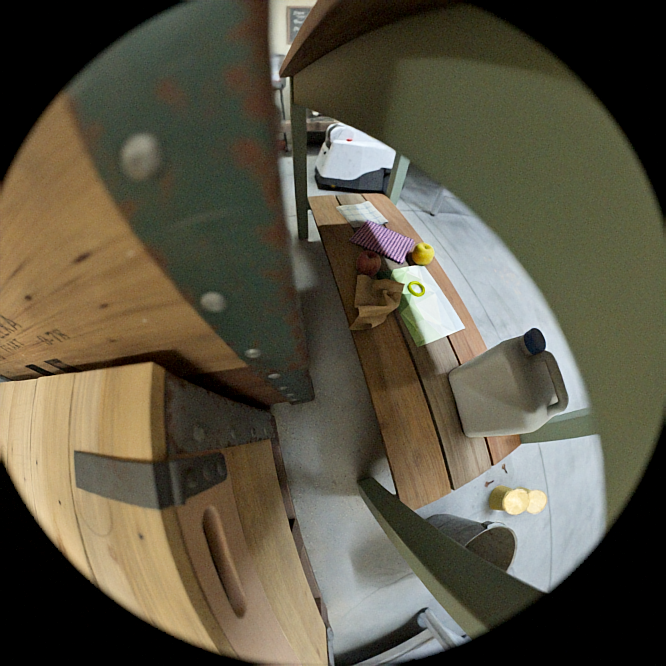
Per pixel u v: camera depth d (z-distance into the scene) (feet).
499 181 0.175
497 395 0.982
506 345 0.947
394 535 0.686
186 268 0.320
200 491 0.428
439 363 1.631
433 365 1.622
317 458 1.838
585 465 1.315
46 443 0.221
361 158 3.594
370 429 2.004
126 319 0.389
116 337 0.435
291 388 1.381
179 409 0.495
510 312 2.871
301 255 3.215
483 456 1.209
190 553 0.249
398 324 1.847
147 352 0.555
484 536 0.977
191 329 0.509
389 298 1.740
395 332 1.768
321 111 0.770
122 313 0.367
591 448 1.439
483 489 1.556
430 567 0.349
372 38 0.208
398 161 2.419
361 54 0.282
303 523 1.467
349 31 0.213
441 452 1.260
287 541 0.947
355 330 1.763
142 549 0.178
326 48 0.379
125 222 0.198
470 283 3.128
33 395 0.279
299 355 0.823
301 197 2.724
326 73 0.536
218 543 0.400
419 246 2.051
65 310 0.271
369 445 1.917
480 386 1.142
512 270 3.469
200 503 0.411
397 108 0.293
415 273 2.131
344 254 2.223
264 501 0.912
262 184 0.236
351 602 0.898
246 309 0.479
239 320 0.512
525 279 3.378
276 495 1.164
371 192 4.498
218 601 0.185
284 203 0.290
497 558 0.681
